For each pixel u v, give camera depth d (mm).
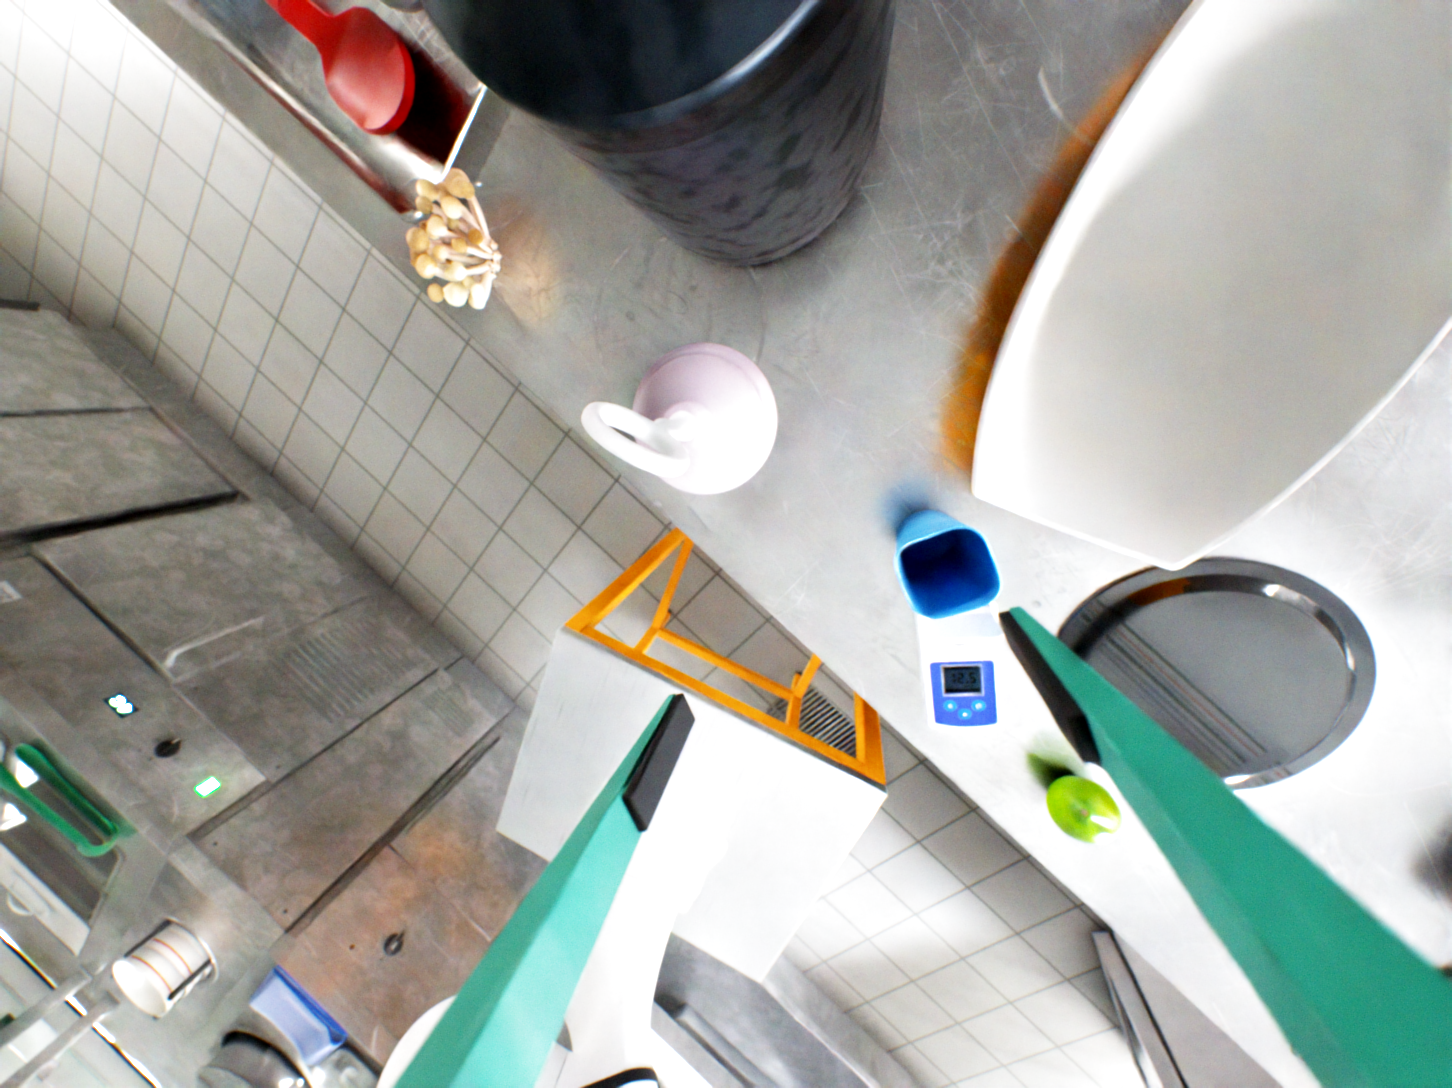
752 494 494
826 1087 1688
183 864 995
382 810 1294
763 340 454
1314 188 325
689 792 683
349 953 1074
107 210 1754
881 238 410
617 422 347
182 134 1596
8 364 1484
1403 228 307
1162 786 50
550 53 189
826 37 194
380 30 451
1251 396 353
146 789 1053
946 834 1530
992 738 494
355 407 1694
